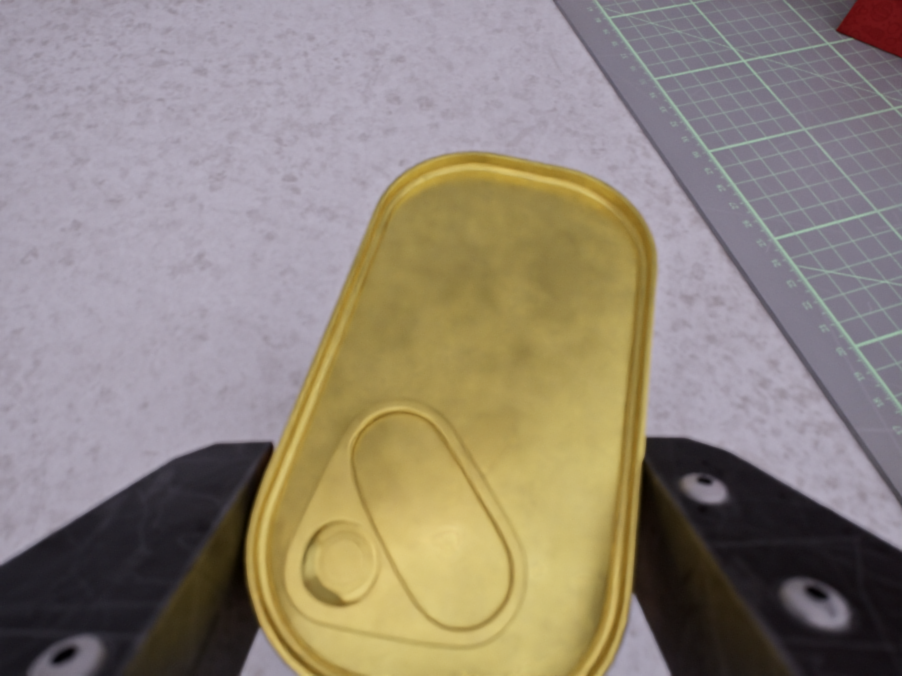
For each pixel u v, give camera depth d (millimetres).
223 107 239
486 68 256
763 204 217
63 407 172
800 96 249
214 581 68
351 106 241
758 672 53
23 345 182
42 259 198
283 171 222
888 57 264
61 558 64
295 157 226
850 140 236
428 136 234
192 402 174
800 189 222
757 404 179
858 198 220
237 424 171
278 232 207
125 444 167
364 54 259
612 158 230
